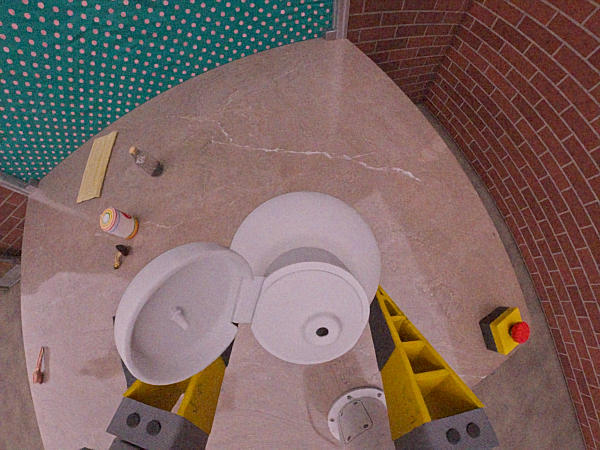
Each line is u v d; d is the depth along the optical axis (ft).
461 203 1.285
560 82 1.536
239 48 1.760
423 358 0.225
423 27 2.432
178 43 1.445
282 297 0.176
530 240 3.021
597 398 1.699
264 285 0.181
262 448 0.948
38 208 1.624
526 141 2.464
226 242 1.329
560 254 2.396
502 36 1.928
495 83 2.510
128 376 1.091
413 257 1.219
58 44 0.880
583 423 1.892
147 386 0.172
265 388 1.070
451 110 3.817
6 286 3.953
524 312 1.023
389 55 2.914
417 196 1.323
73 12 0.774
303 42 1.892
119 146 1.682
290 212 0.260
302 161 1.447
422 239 1.243
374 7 1.998
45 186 1.705
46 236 1.496
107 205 1.500
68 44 0.927
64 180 1.674
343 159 1.431
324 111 1.565
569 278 2.271
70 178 1.666
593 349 1.847
